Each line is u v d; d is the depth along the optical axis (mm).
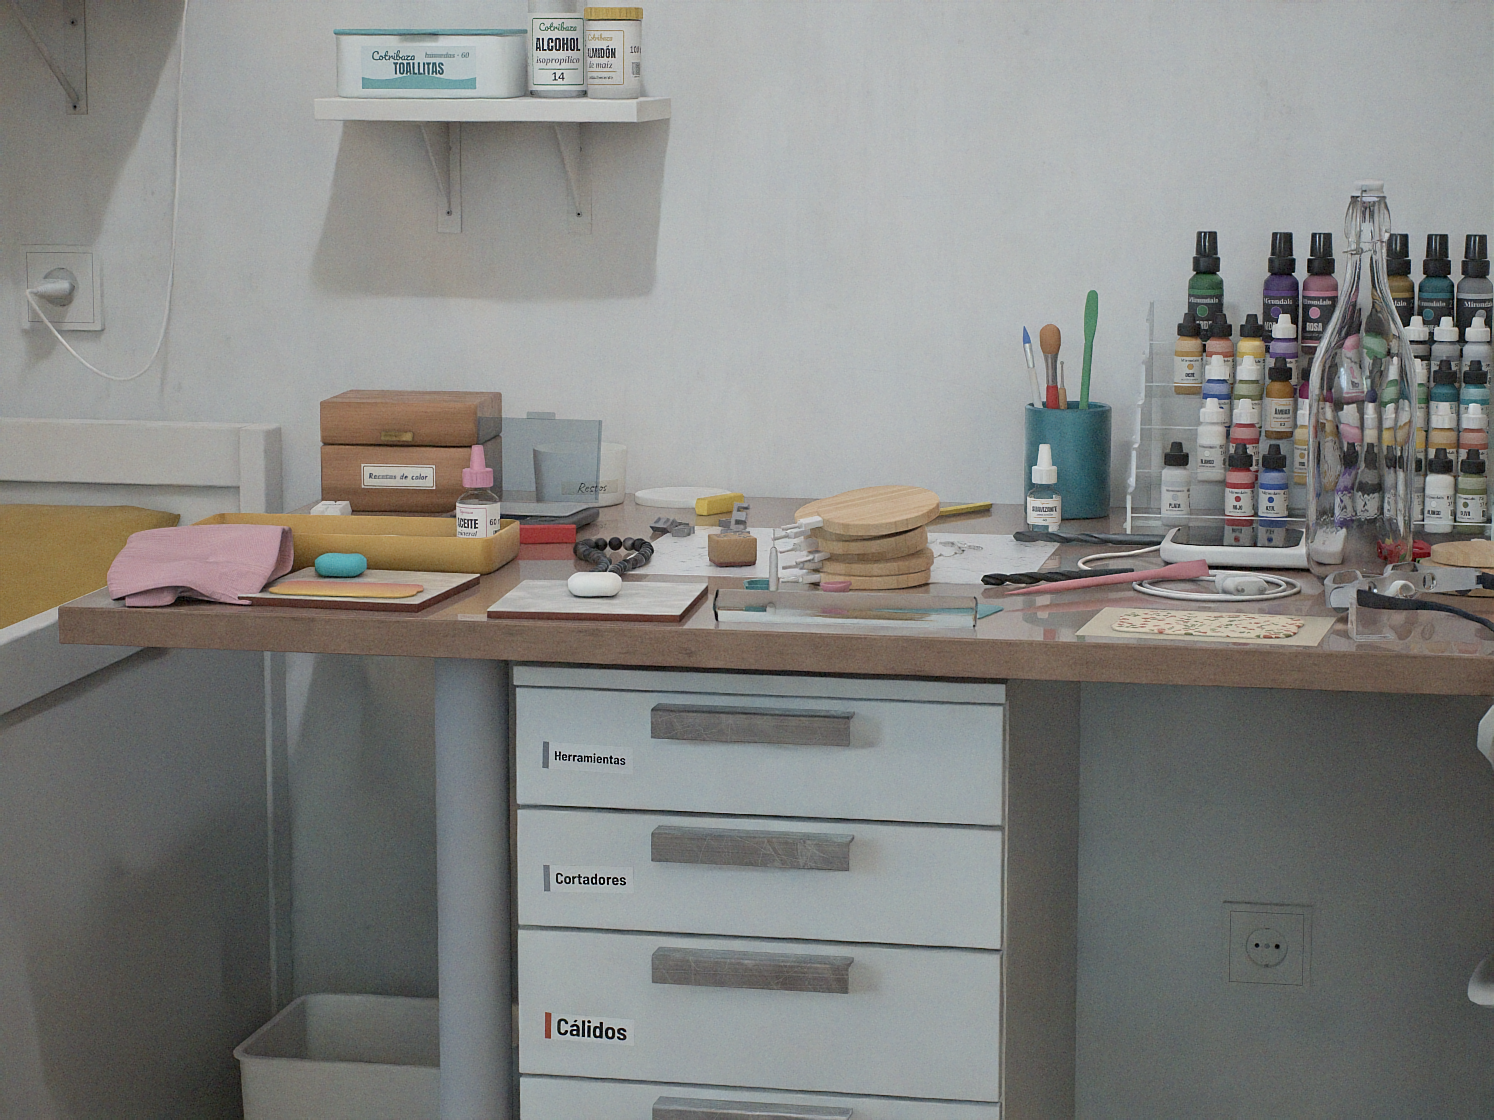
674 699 2907
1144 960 3496
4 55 3597
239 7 3541
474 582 2949
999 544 3175
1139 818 3477
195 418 3612
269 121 3552
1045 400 3436
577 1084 2972
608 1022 2958
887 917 2897
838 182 3446
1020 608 2840
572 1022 2964
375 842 3639
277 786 3599
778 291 3473
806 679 2882
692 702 2904
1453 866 3422
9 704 2942
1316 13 3332
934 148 3422
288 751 3644
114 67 3576
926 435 3464
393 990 3659
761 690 2891
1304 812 3443
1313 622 2773
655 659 2759
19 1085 2999
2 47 3597
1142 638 2704
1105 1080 3521
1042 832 3112
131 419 3626
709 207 3475
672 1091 2956
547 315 3523
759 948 2923
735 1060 2941
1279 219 3367
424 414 3366
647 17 3460
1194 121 3369
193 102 3565
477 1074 2979
